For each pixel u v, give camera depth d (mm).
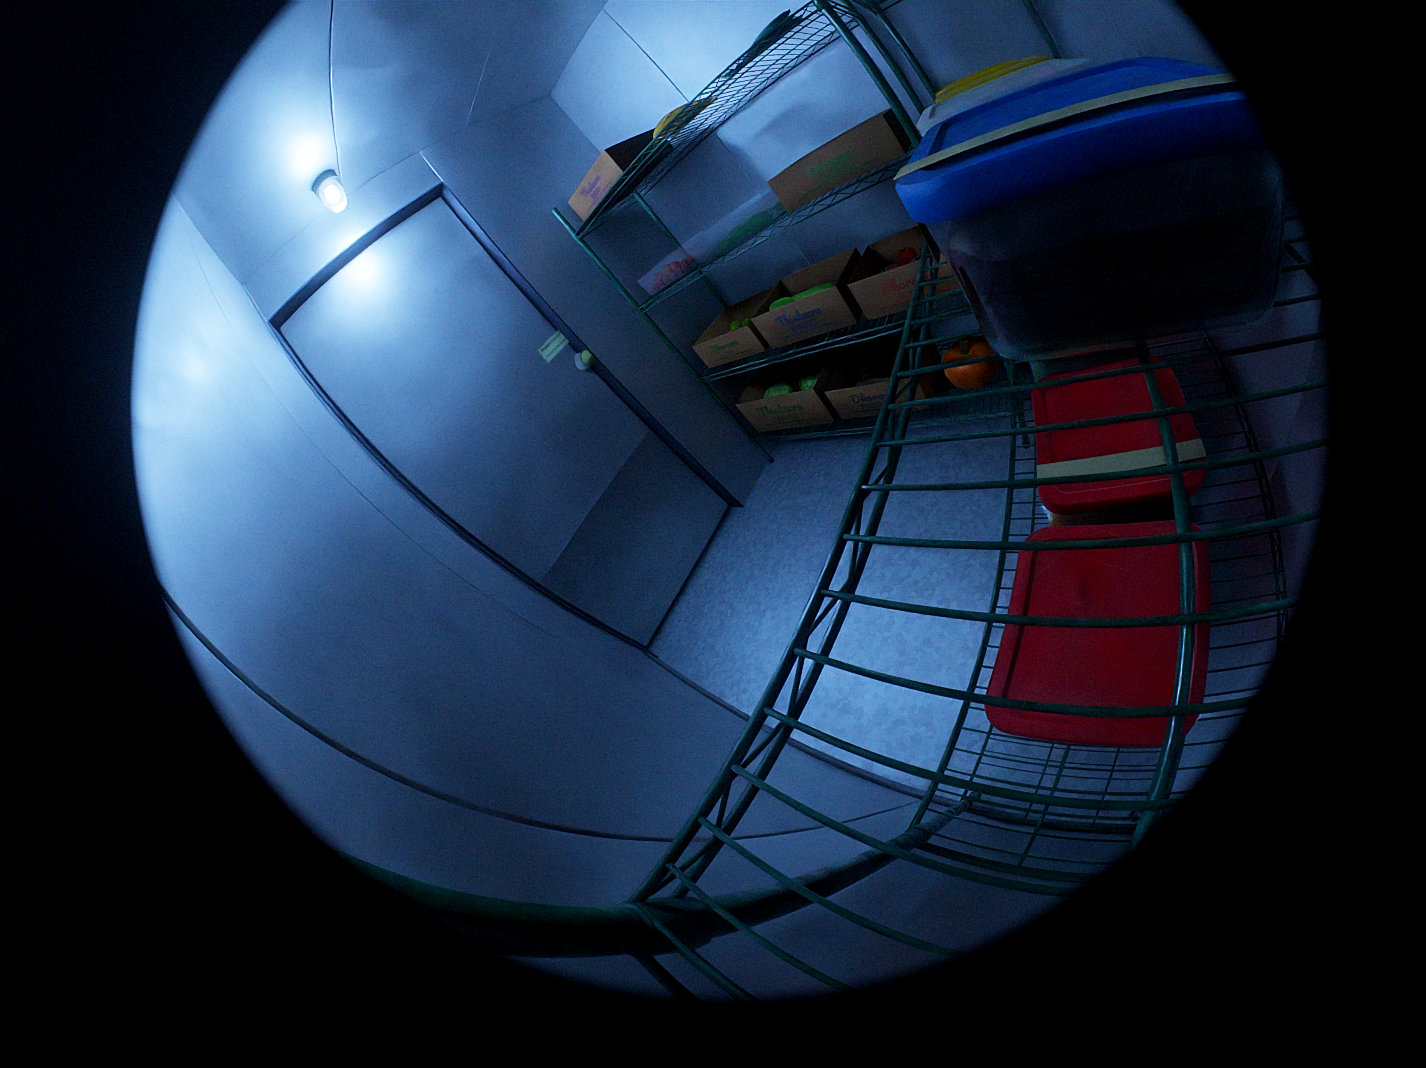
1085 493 265
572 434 1461
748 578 1533
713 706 976
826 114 1070
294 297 711
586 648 829
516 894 59
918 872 176
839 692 941
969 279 146
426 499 1070
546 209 1385
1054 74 163
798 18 636
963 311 227
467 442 1180
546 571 1301
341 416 850
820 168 877
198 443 111
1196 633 111
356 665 146
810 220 1423
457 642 331
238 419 210
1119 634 167
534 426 1360
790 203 996
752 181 1403
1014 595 257
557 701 370
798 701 139
